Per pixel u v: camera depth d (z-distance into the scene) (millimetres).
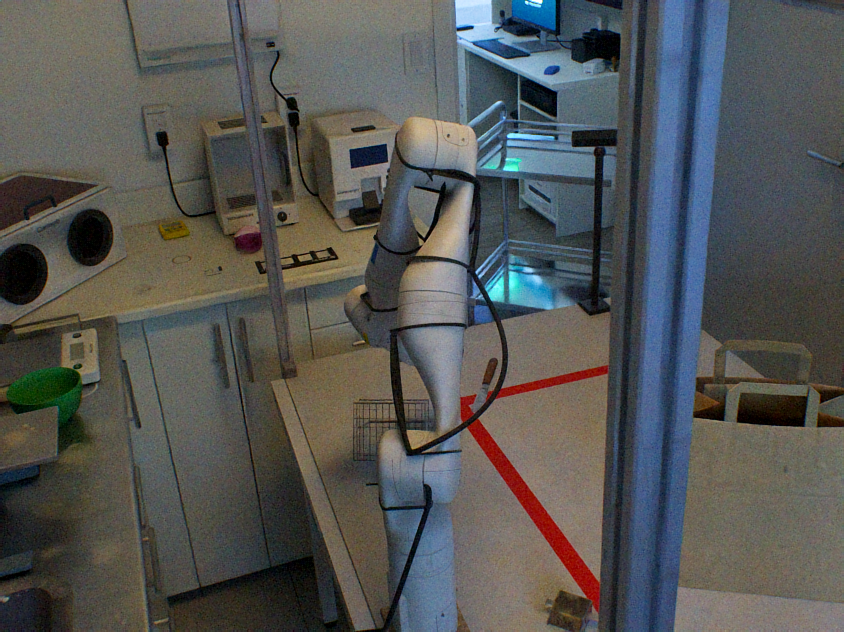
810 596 1349
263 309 2171
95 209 2165
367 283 1389
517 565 1450
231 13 1677
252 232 2275
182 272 2194
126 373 1989
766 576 1354
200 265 2225
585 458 1685
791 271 2642
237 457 2313
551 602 1354
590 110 4299
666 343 407
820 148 2433
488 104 5327
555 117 4305
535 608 1367
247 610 2426
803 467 1291
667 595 468
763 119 2626
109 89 2369
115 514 1401
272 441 2329
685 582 1385
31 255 2025
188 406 2208
